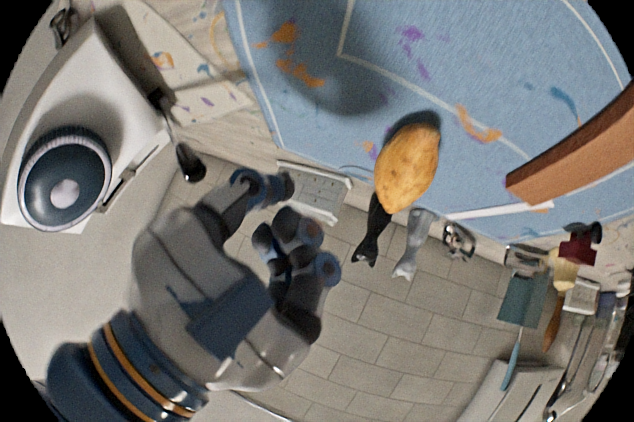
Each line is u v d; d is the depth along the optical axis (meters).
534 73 0.053
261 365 0.074
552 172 0.083
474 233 0.291
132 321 0.050
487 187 0.170
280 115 0.220
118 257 0.403
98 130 0.146
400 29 0.081
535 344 0.270
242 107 0.230
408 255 0.296
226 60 0.153
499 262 0.360
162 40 0.129
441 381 0.311
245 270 0.087
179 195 0.524
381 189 0.185
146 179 0.452
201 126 0.349
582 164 0.055
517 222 0.189
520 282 0.262
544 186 0.099
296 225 0.123
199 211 0.089
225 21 0.106
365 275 0.409
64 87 0.062
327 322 0.391
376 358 0.355
